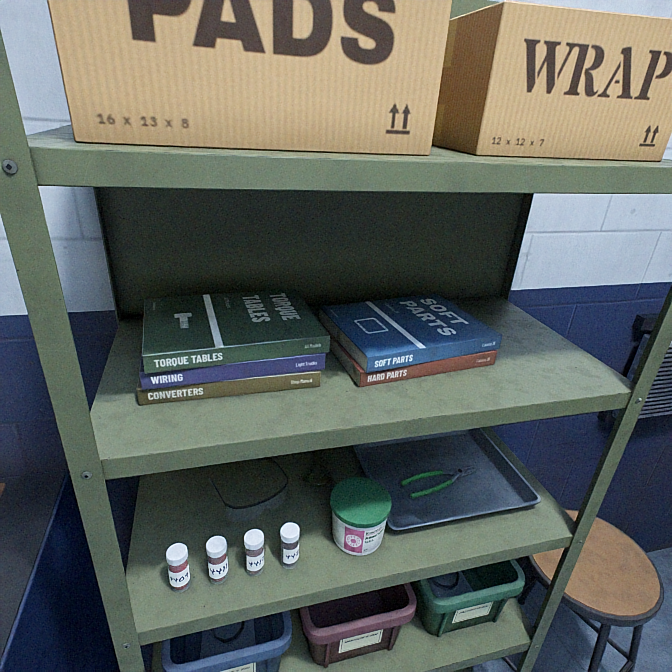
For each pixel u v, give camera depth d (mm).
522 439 1505
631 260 1284
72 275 913
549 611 1088
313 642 980
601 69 608
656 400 1472
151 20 444
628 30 593
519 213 1113
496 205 1086
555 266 1223
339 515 861
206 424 663
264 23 470
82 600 1130
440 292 1153
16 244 451
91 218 877
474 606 1109
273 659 987
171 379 685
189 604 796
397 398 751
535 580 1702
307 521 964
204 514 965
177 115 484
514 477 1091
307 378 753
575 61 596
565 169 580
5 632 768
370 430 690
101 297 947
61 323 496
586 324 1349
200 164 466
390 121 548
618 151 666
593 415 1546
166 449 612
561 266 1229
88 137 471
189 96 479
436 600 1050
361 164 509
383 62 517
